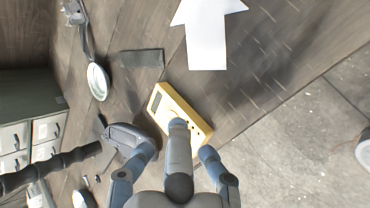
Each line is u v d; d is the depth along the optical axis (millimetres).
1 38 674
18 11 635
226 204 147
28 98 736
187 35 320
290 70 234
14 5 620
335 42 202
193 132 329
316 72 217
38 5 646
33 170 513
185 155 171
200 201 141
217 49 289
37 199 1581
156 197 140
